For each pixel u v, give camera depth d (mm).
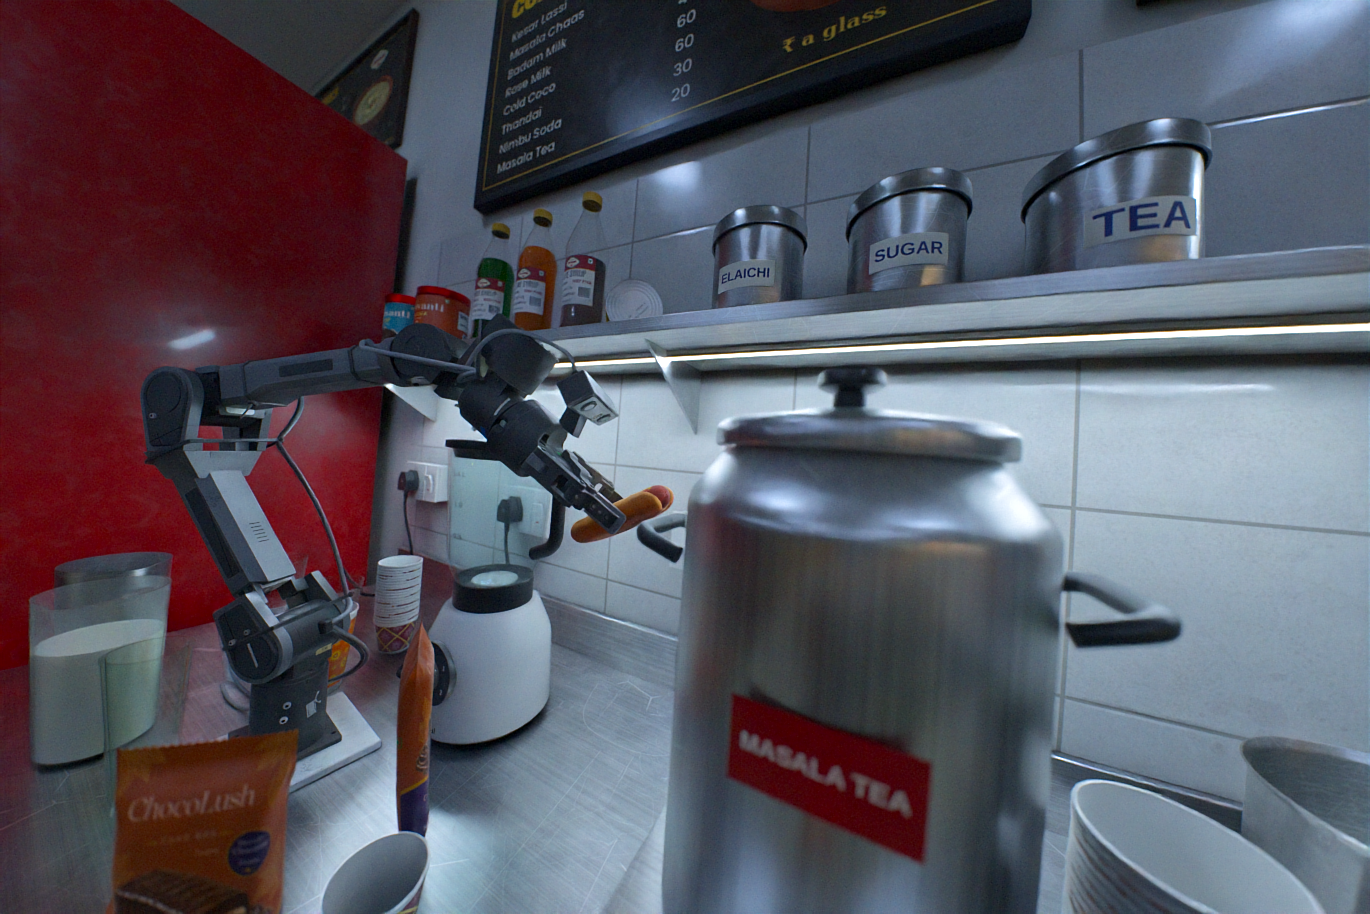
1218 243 349
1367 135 307
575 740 458
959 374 439
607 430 664
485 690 433
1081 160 296
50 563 550
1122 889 168
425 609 773
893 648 129
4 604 513
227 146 698
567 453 380
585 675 593
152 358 635
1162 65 372
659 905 208
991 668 128
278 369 386
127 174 595
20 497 524
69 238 550
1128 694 359
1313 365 318
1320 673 305
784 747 140
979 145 442
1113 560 371
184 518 678
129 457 618
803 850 136
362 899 260
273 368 386
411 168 1045
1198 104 359
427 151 1012
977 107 445
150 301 629
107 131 573
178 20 627
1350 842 189
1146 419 366
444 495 843
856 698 132
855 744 130
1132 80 382
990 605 128
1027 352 383
